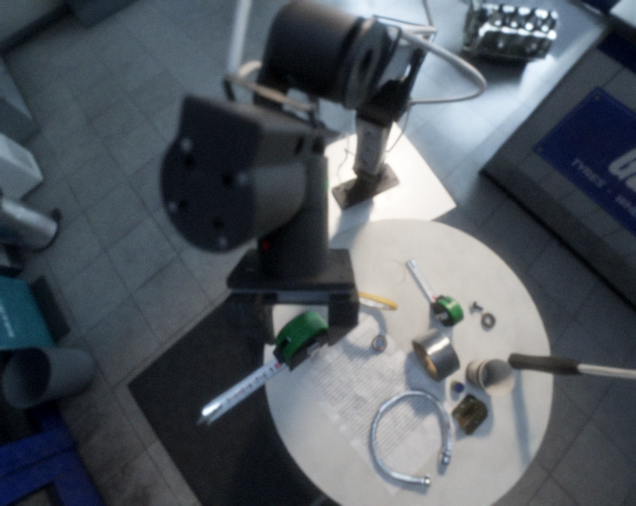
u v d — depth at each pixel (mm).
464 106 1713
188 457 1144
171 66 1910
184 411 1206
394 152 799
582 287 1330
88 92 1868
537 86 1765
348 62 151
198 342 1302
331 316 221
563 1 2078
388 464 516
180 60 1926
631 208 986
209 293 1381
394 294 624
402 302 618
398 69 271
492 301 611
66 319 1353
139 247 1469
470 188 1525
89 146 1706
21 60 2038
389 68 230
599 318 1278
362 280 636
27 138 1741
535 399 543
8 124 1608
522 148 1214
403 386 562
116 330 1331
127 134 1722
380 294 625
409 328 600
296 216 197
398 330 599
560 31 1944
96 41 2057
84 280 1418
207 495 1096
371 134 463
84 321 1348
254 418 1193
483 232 1441
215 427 1183
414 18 2006
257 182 118
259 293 239
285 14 154
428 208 741
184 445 1160
